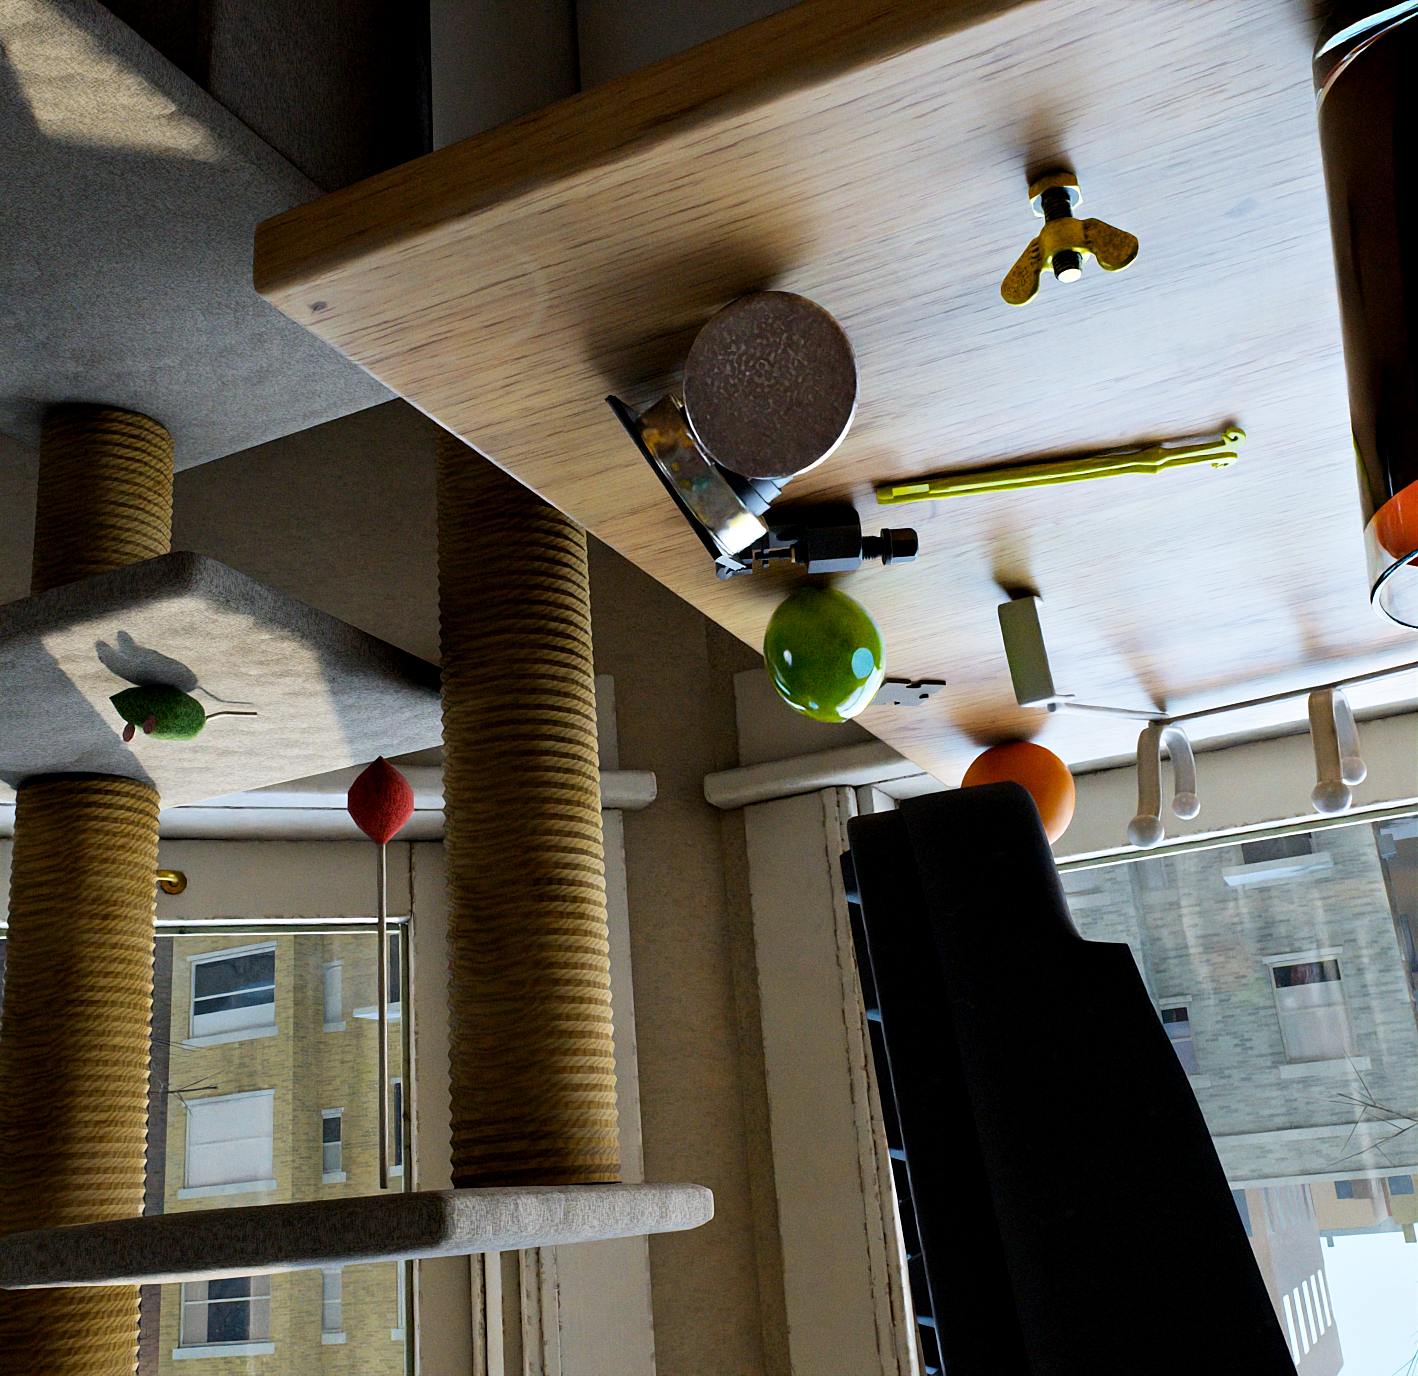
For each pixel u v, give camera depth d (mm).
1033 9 371
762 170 419
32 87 796
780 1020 1334
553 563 904
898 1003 75
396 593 1394
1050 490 625
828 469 591
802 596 685
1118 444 591
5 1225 915
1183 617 778
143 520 1083
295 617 816
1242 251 475
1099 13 374
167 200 889
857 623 676
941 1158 68
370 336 479
